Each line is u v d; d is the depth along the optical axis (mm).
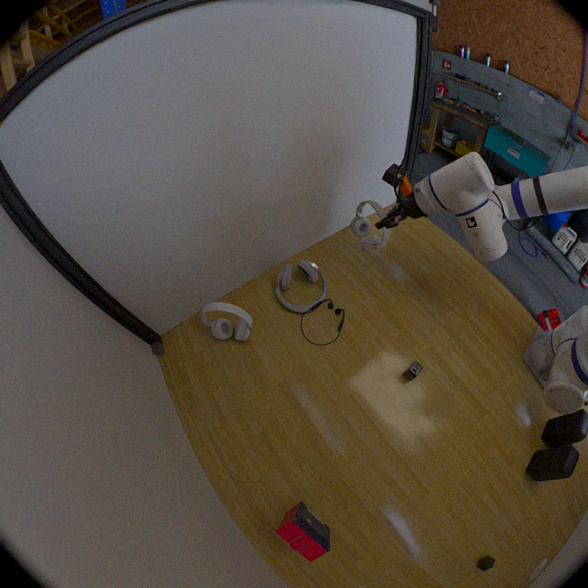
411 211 563
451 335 717
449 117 2473
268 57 368
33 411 166
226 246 734
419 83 582
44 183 264
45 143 212
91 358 397
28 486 76
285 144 586
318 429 616
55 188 293
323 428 617
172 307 767
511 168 2149
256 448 598
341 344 748
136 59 225
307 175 709
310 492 518
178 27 215
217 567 256
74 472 177
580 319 383
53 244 345
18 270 233
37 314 267
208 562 254
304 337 772
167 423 565
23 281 244
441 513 419
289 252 932
